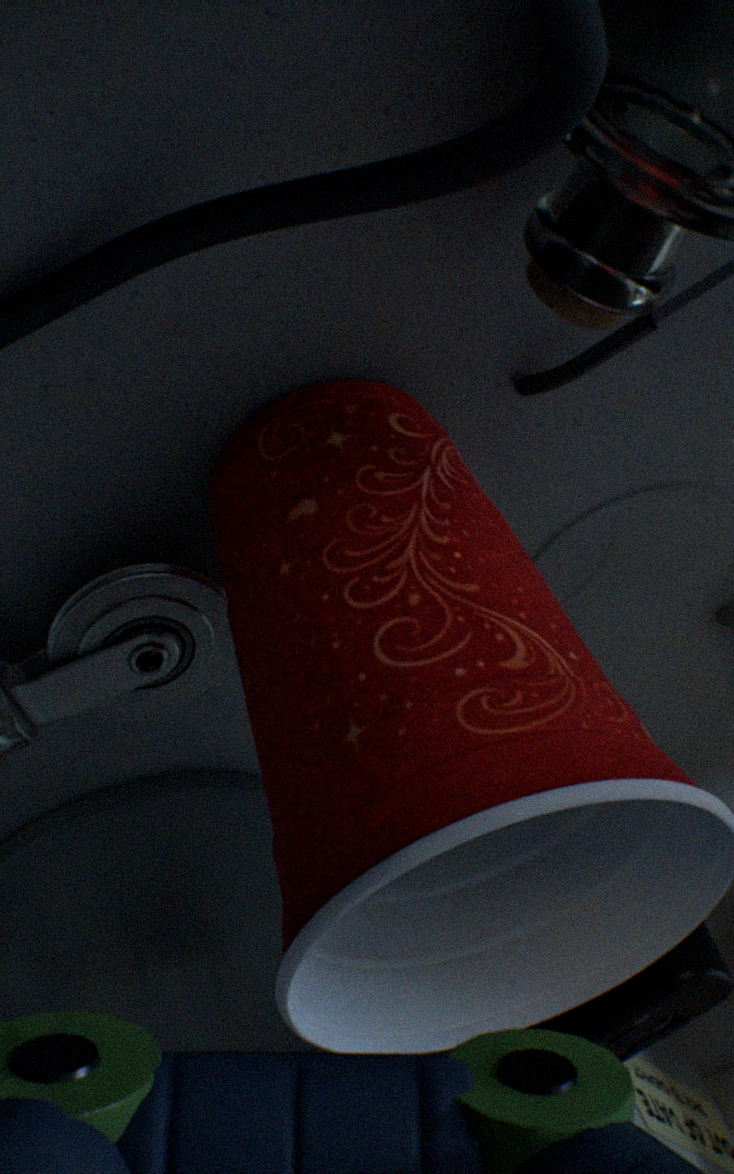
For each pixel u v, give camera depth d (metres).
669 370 0.324
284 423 0.287
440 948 0.280
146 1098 0.111
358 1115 0.111
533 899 0.284
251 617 0.271
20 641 0.324
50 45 0.226
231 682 0.358
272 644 0.262
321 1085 0.113
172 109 0.241
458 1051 0.119
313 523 0.268
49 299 0.250
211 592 0.311
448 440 0.297
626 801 0.274
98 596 0.304
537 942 0.281
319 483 0.274
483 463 0.328
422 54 0.248
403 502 0.268
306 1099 0.112
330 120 0.251
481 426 0.319
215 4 0.230
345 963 0.268
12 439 0.281
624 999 0.422
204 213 0.237
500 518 0.281
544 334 0.304
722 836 0.249
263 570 0.271
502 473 0.332
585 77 0.168
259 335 0.281
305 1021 0.251
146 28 0.229
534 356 0.308
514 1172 0.109
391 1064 0.116
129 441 0.291
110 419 0.285
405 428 0.286
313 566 0.263
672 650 0.409
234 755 0.381
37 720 0.318
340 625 0.252
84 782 0.369
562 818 0.285
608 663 0.404
